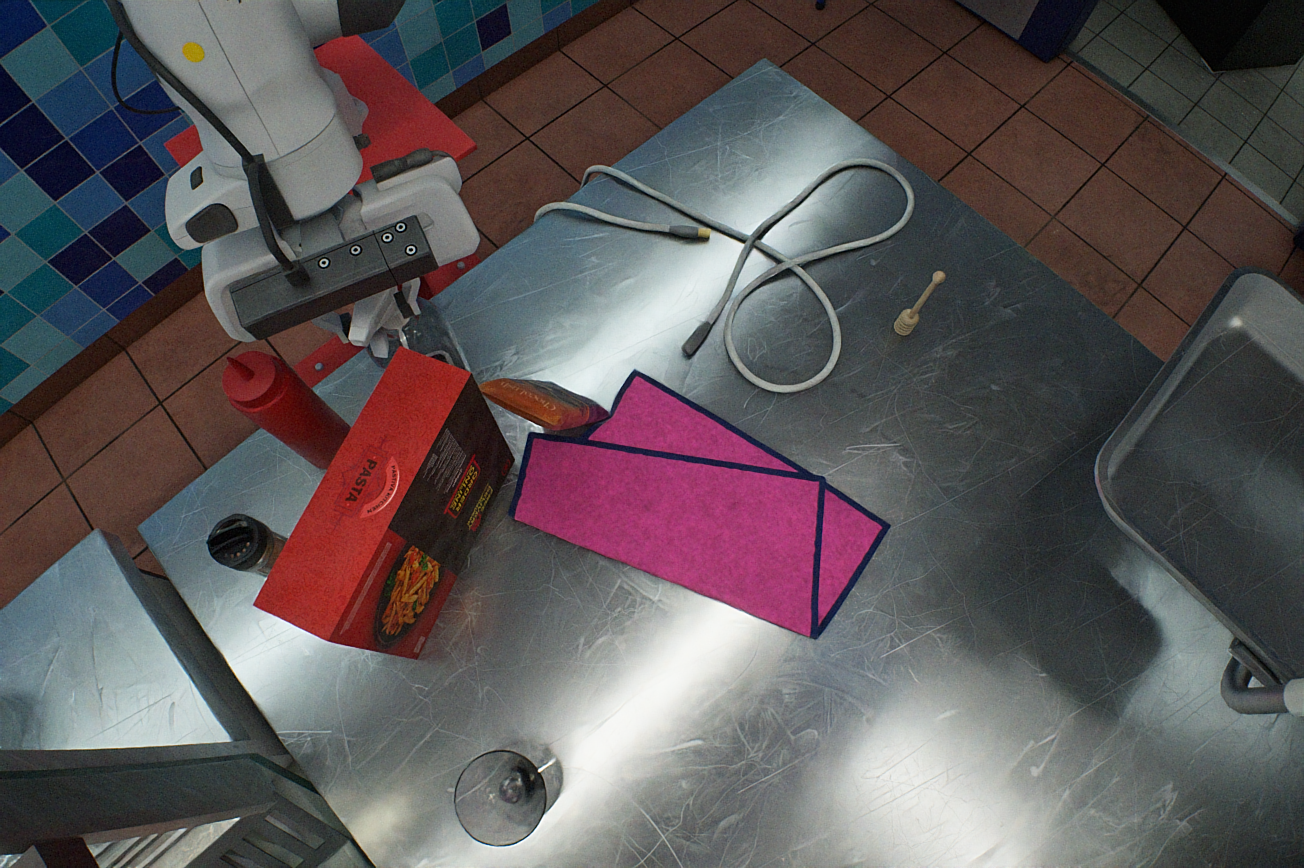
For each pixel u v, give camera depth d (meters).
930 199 0.871
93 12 1.181
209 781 0.508
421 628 0.644
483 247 1.903
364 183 0.514
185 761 0.489
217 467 0.731
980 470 0.740
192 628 0.695
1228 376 0.529
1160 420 0.514
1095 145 2.078
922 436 0.754
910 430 0.756
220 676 0.669
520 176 1.993
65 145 1.315
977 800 0.621
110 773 0.414
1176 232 1.963
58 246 1.450
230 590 0.684
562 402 0.623
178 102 0.386
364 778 0.624
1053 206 1.984
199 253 1.755
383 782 0.623
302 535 0.494
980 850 0.605
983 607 0.688
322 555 0.489
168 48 0.352
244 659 0.660
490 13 1.886
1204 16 2.180
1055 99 2.145
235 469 0.731
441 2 1.748
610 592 0.690
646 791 0.624
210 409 1.719
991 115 2.110
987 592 0.693
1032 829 0.611
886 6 2.284
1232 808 0.612
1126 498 0.491
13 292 1.435
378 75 1.060
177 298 1.798
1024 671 0.665
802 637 0.676
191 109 0.386
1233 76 2.230
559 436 0.745
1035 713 0.650
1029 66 2.198
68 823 0.347
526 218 1.939
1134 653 0.670
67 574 0.641
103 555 0.649
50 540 1.587
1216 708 0.648
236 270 0.476
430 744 0.636
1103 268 1.908
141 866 0.539
